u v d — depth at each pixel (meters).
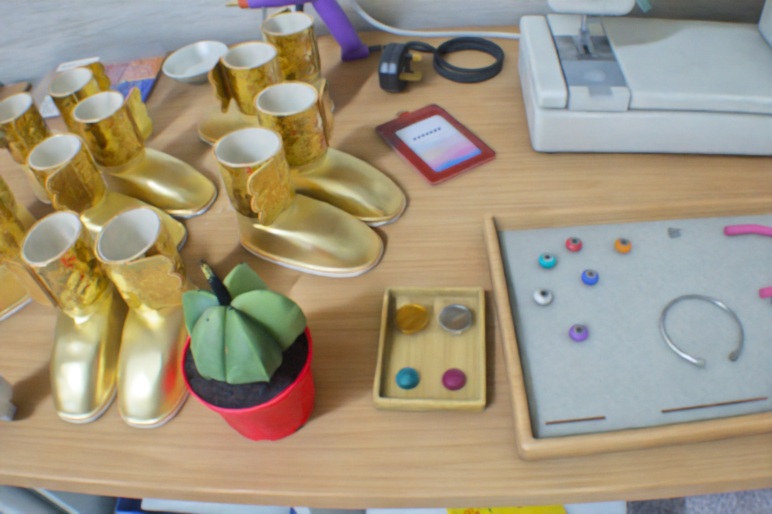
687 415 0.379
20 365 0.462
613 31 0.582
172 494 0.394
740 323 0.417
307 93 0.503
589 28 0.588
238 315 0.328
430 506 0.385
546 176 0.554
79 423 0.423
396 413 0.411
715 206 0.487
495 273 0.457
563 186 0.543
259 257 0.518
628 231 0.491
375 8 0.743
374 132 0.618
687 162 0.552
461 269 0.490
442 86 0.665
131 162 0.546
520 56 0.632
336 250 0.482
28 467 0.400
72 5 0.733
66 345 0.427
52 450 0.409
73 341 0.427
